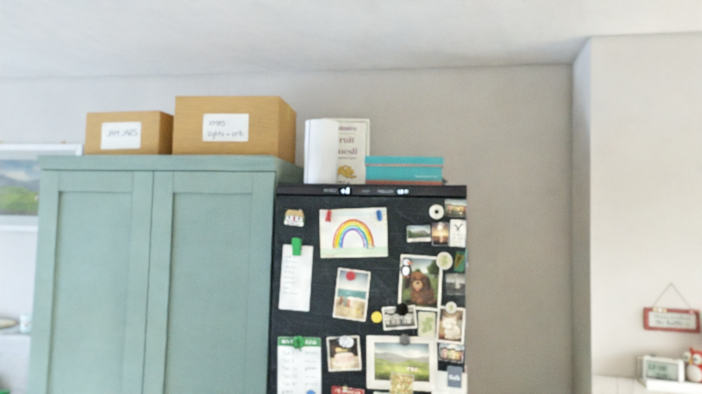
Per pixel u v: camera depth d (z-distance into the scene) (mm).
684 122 1978
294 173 2217
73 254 2103
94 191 2100
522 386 2338
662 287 1957
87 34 2175
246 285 1977
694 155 1966
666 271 1958
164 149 2219
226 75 2660
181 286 2020
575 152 2288
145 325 2026
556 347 2324
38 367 2089
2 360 2760
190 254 2022
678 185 1969
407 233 1761
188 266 2020
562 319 2327
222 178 2011
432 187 1772
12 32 2182
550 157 2377
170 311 2021
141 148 2200
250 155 1973
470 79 2457
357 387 1760
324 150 1971
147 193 2058
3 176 2825
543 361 2329
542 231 2363
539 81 2405
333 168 1987
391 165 1895
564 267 2338
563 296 2332
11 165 2822
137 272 2045
